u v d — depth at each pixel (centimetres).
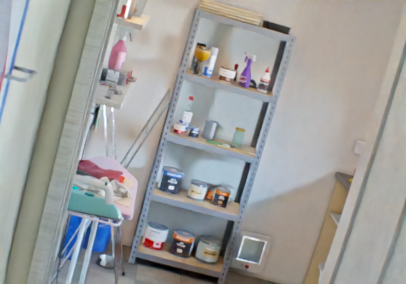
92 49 246.2
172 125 556.9
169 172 536.1
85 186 357.2
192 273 551.6
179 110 555.2
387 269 209.8
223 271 539.5
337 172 564.6
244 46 549.2
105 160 419.8
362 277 227.6
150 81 550.8
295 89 556.0
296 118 559.7
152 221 568.6
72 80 249.0
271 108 520.9
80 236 385.5
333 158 566.0
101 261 516.1
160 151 522.9
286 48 550.7
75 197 322.7
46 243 256.7
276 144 562.4
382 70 556.2
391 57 249.7
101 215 325.6
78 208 322.8
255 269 576.0
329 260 259.3
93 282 484.5
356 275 233.2
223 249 574.1
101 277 496.5
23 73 189.6
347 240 250.7
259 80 531.3
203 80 516.1
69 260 509.3
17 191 236.8
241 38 548.1
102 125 554.8
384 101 245.9
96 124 447.0
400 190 212.6
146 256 535.6
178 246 544.5
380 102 249.7
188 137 529.8
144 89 551.6
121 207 342.9
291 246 576.3
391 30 551.4
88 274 495.1
